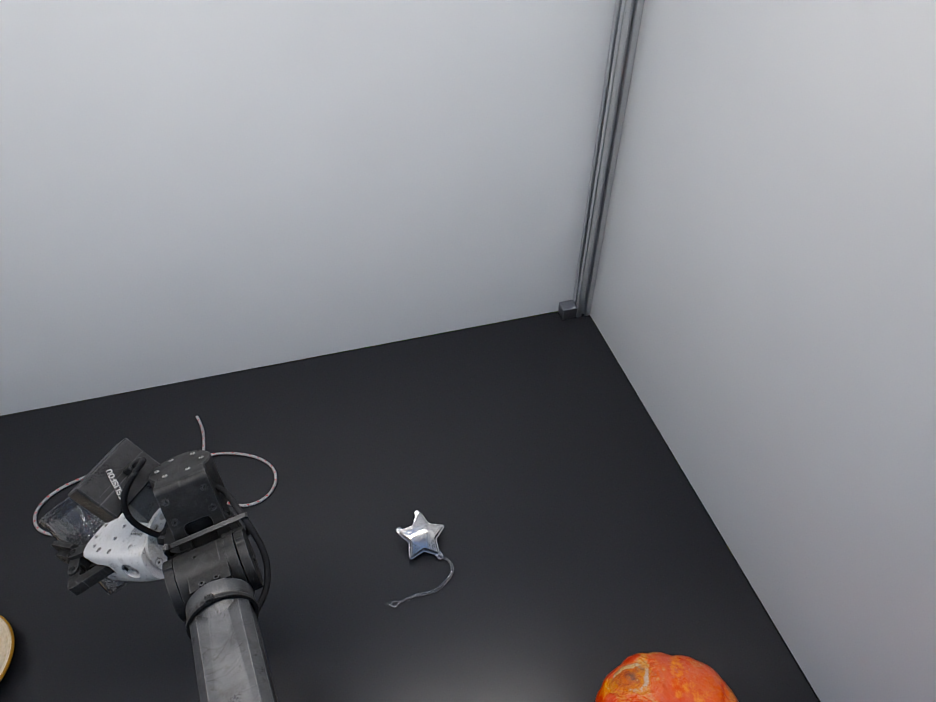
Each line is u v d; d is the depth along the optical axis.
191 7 0.774
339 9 0.819
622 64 0.953
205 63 0.820
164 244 0.978
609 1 0.906
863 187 0.593
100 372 1.112
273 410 1.131
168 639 0.856
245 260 1.036
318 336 1.190
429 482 1.030
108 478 0.616
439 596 0.899
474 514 0.990
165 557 0.659
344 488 1.021
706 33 0.772
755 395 0.816
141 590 0.903
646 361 1.099
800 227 0.682
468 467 1.050
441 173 1.023
